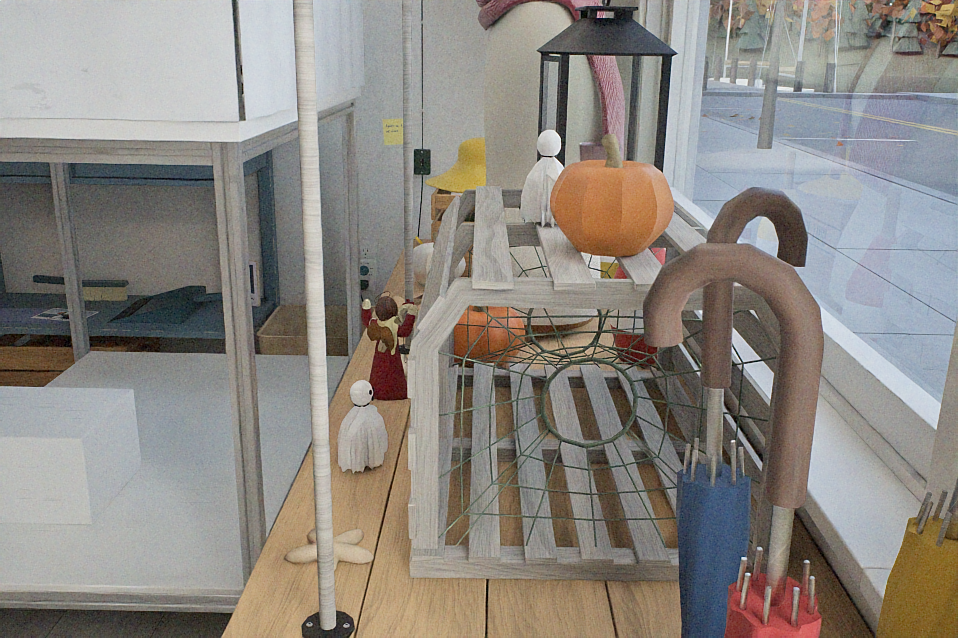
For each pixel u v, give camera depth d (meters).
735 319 1.118
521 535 1.039
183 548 1.409
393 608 0.901
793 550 1.018
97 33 1.062
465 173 2.208
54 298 2.768
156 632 1.566
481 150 2.198
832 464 1.001
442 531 0.987
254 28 1.130
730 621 0.549
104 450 1.512
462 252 1.142
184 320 2.563
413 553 0.943
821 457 1.018
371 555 0.976
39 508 1.463
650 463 1.220
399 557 0.990
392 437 1.291
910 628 0.630
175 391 2.035
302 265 2.819
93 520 1.475
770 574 0.539
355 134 2.094
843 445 1.050
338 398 1.428
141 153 1.126
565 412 1.313
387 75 2.641
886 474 0.980
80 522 1.470
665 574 0.950
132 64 1.070
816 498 0.924
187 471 1.660
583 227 0.923
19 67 1.073
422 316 0.874
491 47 1.678
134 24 1.056
